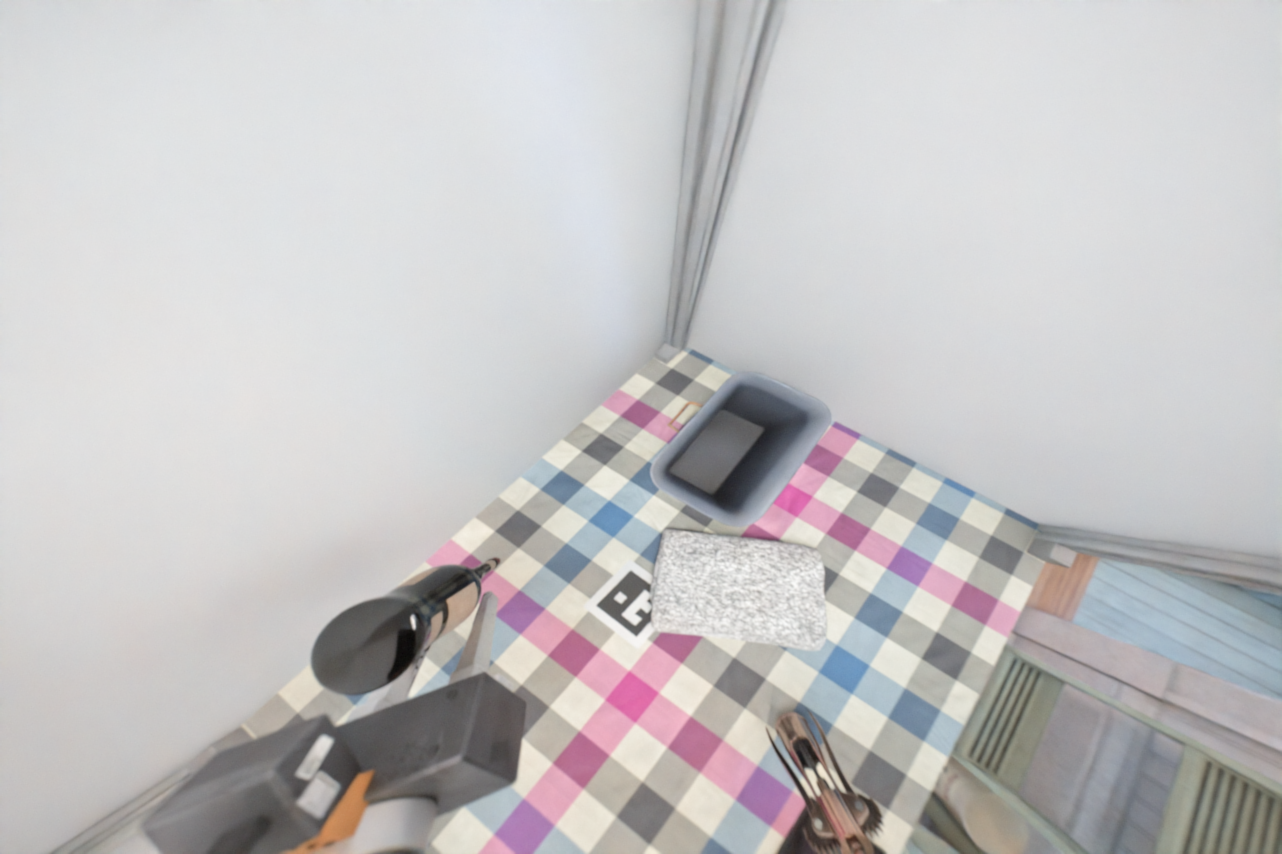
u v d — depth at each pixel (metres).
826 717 0.347
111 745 0.202
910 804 0.323
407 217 0.110
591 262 0.205
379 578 0.330
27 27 0.051
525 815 0.319
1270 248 0.124
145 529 0.121
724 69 0.145
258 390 0.115
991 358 0.233
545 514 0.420
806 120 0.165
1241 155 0.109
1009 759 0.752
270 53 0.068
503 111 0.108
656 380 0.490
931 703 0.351
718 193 0.210
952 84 0.129
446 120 0.098
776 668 0.362
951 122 0.139
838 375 0.357
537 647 0.369
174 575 0.145
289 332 0.109
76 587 0.118
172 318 0.086
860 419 0.421
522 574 0.395
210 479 0.125
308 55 0.072
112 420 0.092
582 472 0.440
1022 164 0.138
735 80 0.147
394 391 0.162
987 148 0.140
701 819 0.319
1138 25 0.099
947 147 0.146
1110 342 0.182
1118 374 0.196
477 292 0.155
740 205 0.230
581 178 0.151
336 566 0.247
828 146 0.170
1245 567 0.270
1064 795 0.725
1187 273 0.141
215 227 0.080
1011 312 0.197
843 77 0.144
